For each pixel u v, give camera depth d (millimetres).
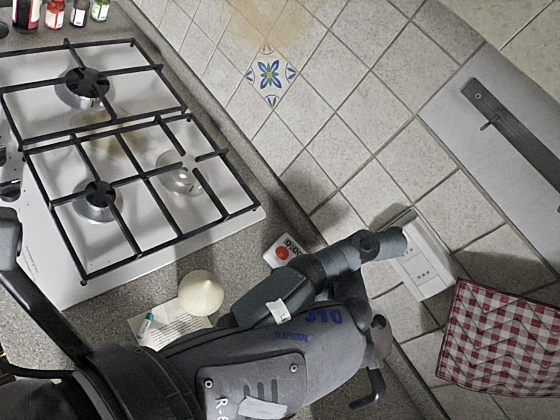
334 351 128
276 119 767
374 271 656
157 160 781
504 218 456
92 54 926
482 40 427
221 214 706
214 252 699
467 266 509
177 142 768
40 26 945
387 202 607
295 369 124
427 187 541
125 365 115
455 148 499
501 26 210
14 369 112
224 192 786
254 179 842
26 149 704
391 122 568
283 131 760
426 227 550
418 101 522
